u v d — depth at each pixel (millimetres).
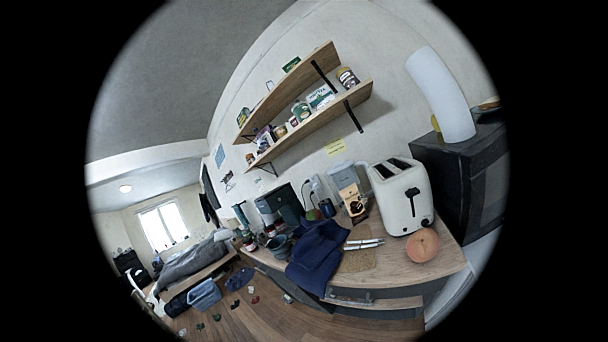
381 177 260
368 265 184
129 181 745
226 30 427
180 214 2682
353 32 333
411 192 159
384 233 254
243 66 851
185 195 3083
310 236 346
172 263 778
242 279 1064
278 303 608
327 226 405
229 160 1360
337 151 621
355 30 320
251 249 490
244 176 1224
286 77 448
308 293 357
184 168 2173
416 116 340
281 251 359
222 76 918
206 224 3305
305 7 352
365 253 227
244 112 822
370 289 151
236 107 1034
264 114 685
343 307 360
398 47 248
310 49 505
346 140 580
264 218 693
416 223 168
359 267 193
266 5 326
